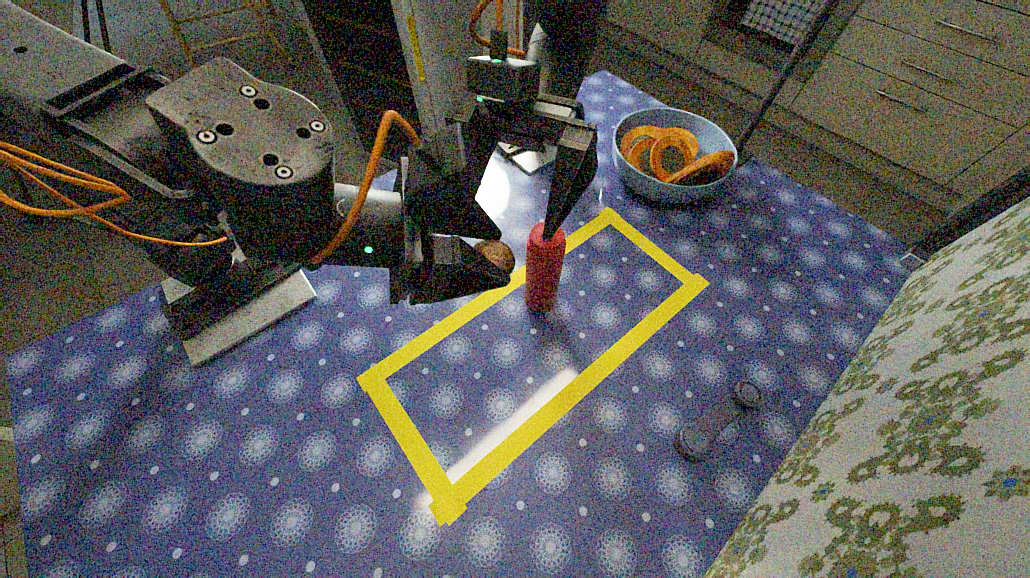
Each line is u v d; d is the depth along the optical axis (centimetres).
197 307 56.1
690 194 66.5
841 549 29.2
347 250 26.0
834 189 178.7
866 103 167.2
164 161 19.6
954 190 160.8
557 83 32.3
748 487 46.7
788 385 54.0
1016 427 25.5
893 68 154.6
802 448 46.9
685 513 44.9
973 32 131.5
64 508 43.6
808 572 30.0
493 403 51.5
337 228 25.1
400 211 27.2
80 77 21.9
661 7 212.1
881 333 55.6
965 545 22.0
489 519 44.1
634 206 72.9
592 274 63.8
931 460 29.1
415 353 55.1
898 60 152.2
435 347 55.7
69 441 47.5
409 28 116.1
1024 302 35.3
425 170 23.6
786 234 70.0
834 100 175.3
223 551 41.8
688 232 69.6
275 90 18.8
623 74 231.0
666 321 59.2
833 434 43.7
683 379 54.1
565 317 59.1
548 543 43.0
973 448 26.9
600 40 254.3
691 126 78.3
